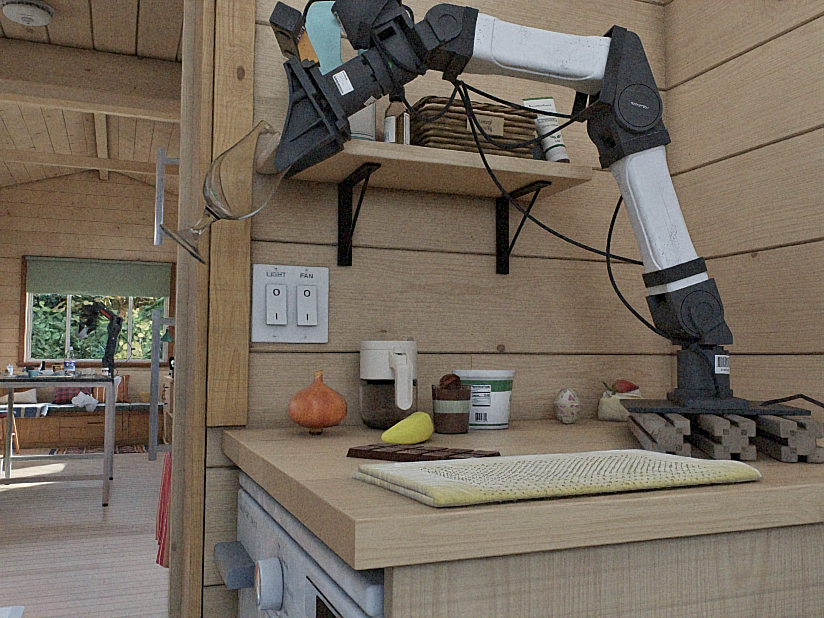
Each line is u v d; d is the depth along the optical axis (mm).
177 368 1202
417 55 931
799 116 1140
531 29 927
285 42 903
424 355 1210
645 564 570
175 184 9155
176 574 1183
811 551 632
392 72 890
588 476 594
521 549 519
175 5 2195
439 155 1051
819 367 1095
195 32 1219
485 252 1263
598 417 1323
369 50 900
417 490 541
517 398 1267
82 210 9228
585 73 933
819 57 1110
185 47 1238
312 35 1047
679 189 1380
